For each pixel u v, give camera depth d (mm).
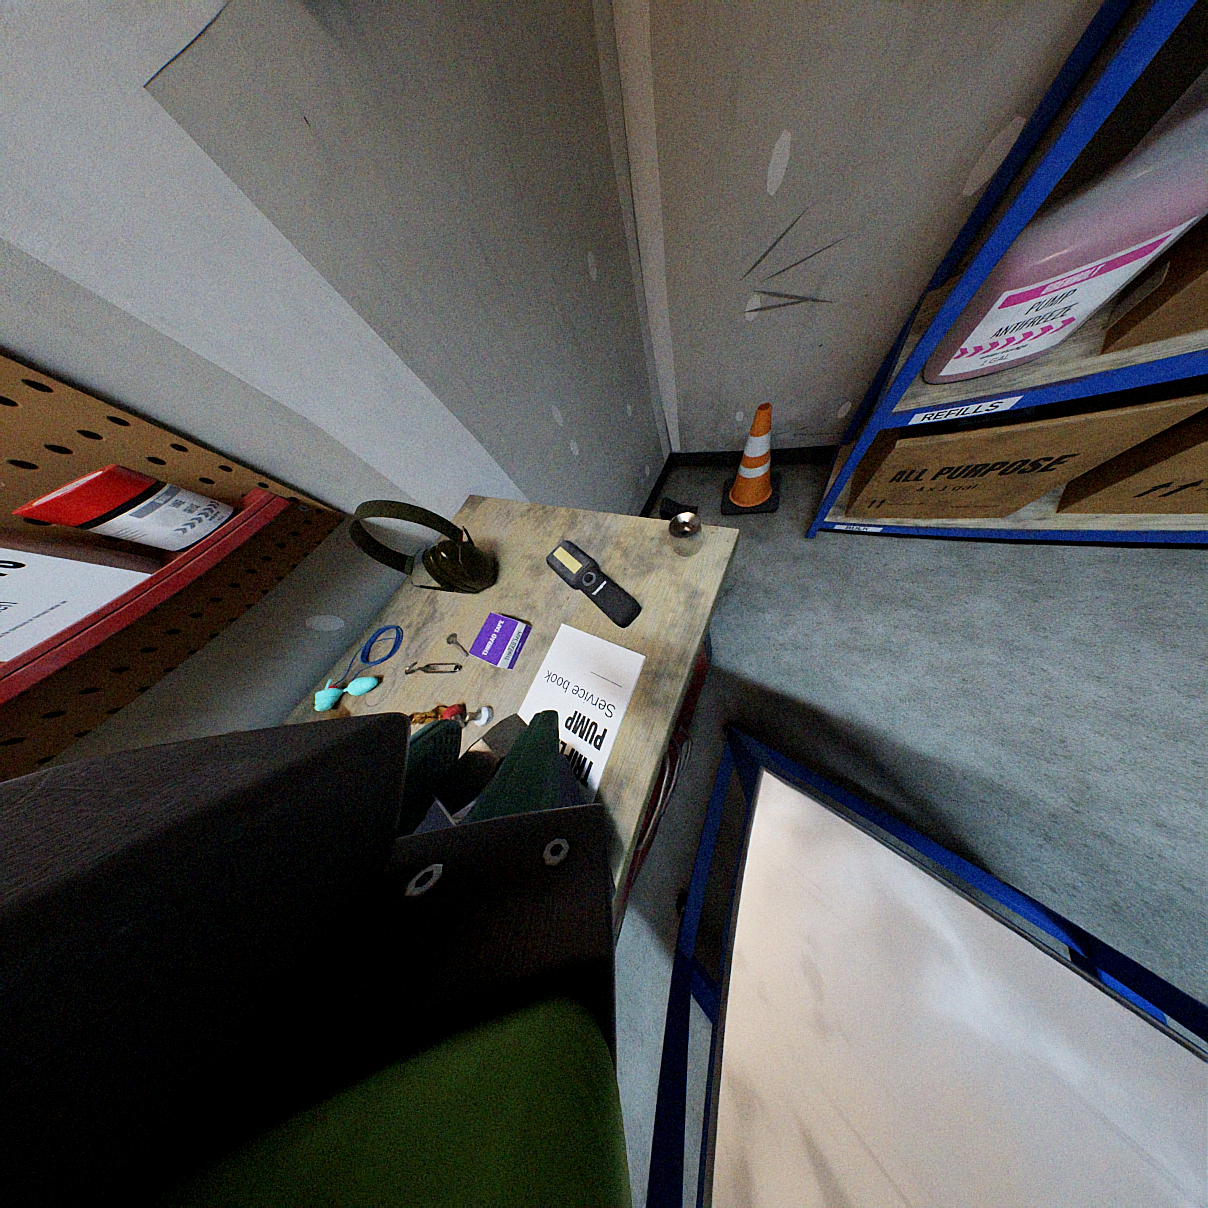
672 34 736
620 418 1107
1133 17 633
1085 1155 144
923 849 621
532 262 677
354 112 459
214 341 394
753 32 702
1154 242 534
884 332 912
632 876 593
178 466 379
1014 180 723
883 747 833
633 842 256
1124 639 806
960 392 665
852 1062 161
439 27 522
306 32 432
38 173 341
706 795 928
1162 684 767
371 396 496
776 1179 160
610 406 1034
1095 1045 149
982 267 528
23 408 333
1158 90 662
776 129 749
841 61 690
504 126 600
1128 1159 143
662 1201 423
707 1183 169
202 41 388
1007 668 831
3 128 334
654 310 1072
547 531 484
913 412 695
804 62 700
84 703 389
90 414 348
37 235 341
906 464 818
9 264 336
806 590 1085
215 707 465
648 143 827
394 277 498
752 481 1223
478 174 573
